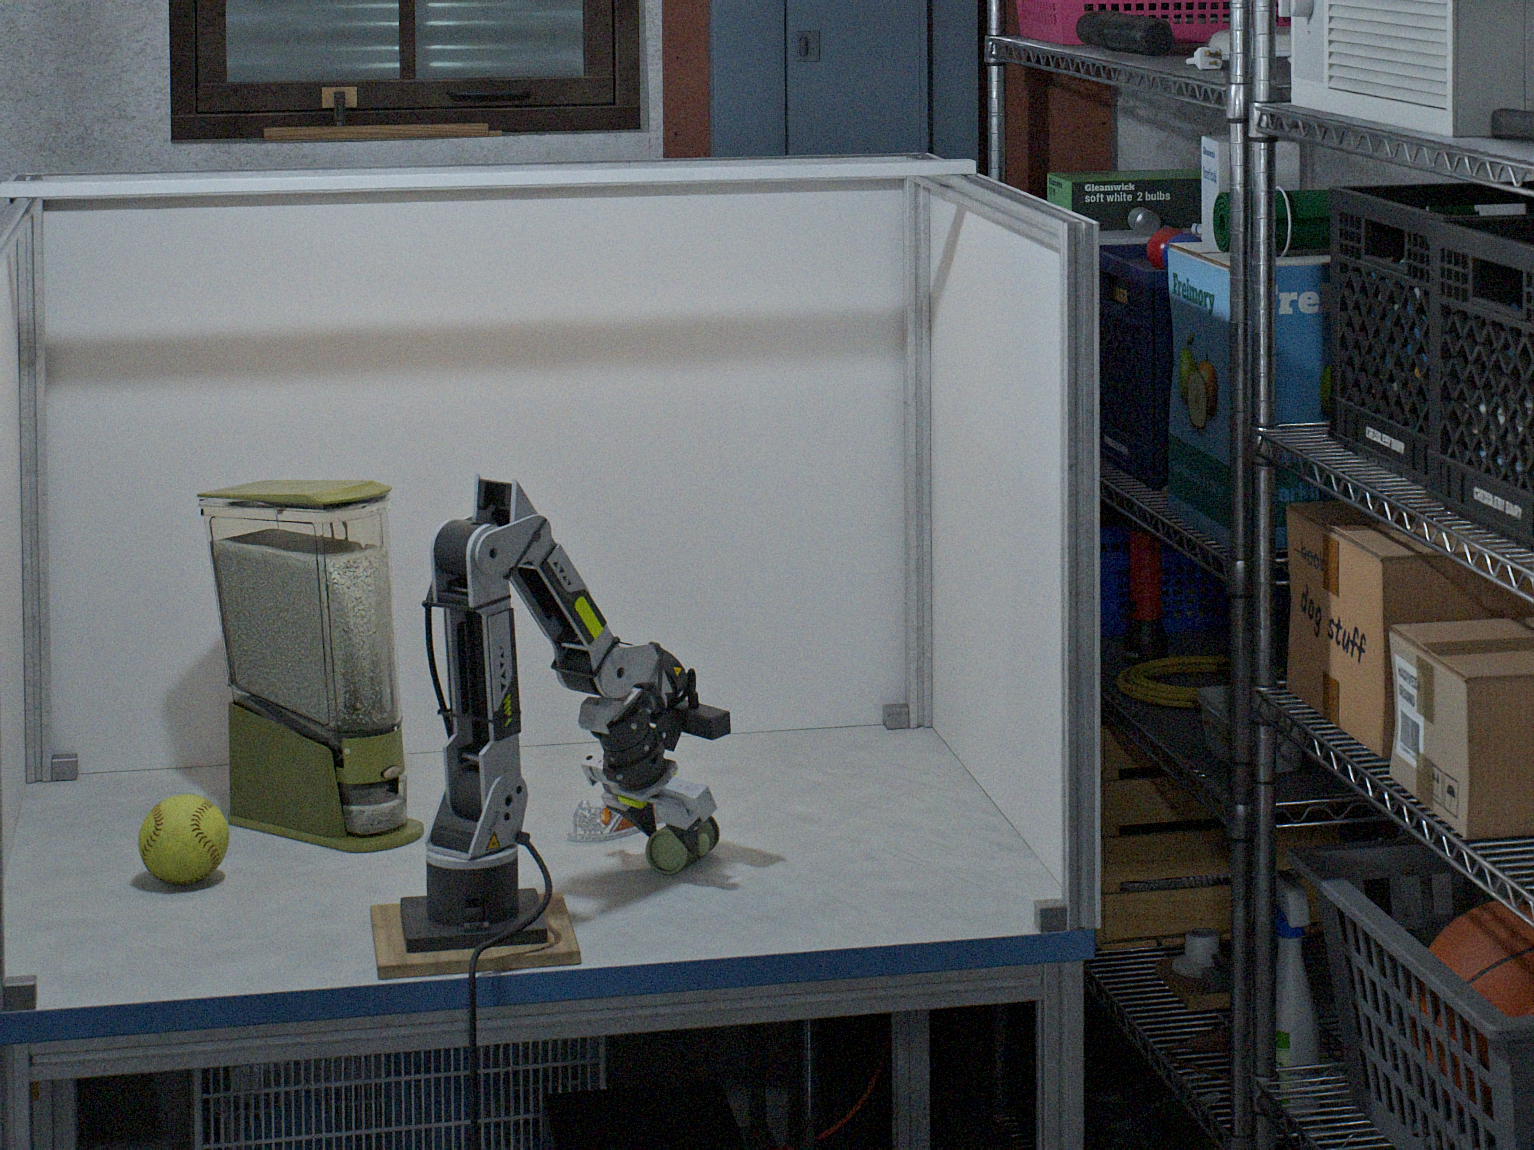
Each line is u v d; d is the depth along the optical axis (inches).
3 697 147.36
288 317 164.17
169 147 187.95
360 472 165.26
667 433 168.59
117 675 163.08
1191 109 202.52
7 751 149.30
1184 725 163.69
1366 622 136.06
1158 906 177.07
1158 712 166.23
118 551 162.84
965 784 160.43
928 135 193.38
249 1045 131.74
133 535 162.96
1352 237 137.90
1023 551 150.44
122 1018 129.85
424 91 194.84
